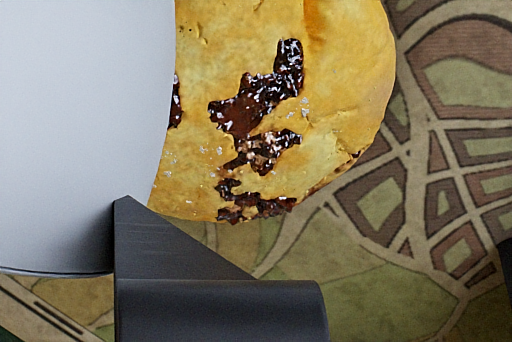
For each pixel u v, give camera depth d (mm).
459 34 309
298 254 338
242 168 291
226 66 278
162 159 288
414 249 339
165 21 186
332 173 306
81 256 164
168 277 133
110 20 167
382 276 343
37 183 154
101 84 164
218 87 280
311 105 287
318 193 329
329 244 337
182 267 138
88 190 163
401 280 344
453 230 337
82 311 344
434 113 319
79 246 163
